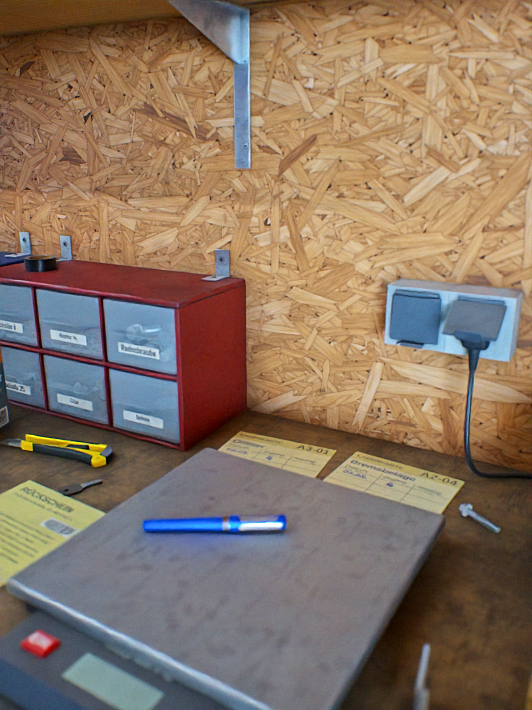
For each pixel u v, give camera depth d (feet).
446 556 2.160
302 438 3.023
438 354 2.770
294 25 2.681
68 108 3.383
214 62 2.904
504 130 2.406
